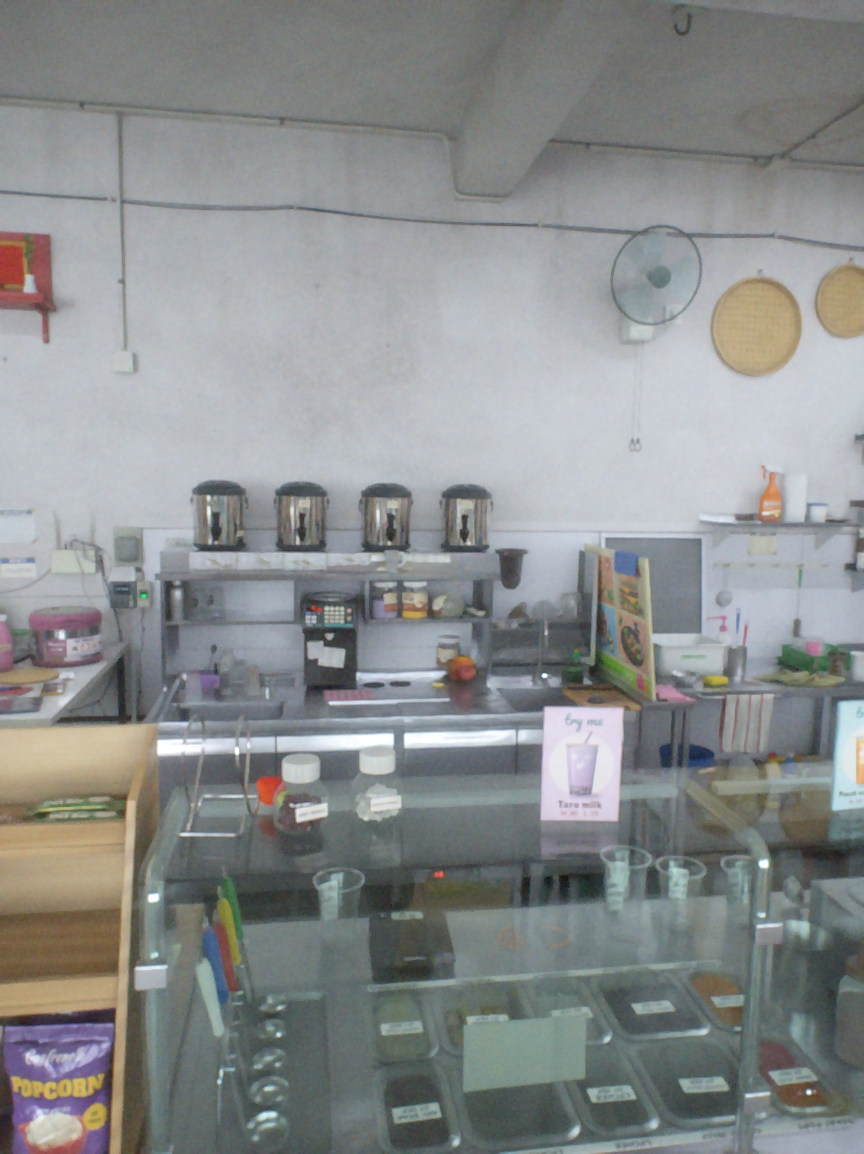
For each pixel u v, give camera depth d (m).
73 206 3.580
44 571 3.745
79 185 3.574
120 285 3.626
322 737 3.225
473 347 3.909
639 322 3.790
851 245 4.125
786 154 3.824
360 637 3.998
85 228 3.598
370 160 3.738
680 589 4.172
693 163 3.957
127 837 1.031
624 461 4.087
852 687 3.730
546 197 3.874
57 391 3.661
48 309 3.567
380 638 4.013
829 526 4.037
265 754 3.182
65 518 3.731
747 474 4.191
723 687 3.678
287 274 3.745
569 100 2.781
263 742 3.189
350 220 3.757
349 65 3.093
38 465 3.687
